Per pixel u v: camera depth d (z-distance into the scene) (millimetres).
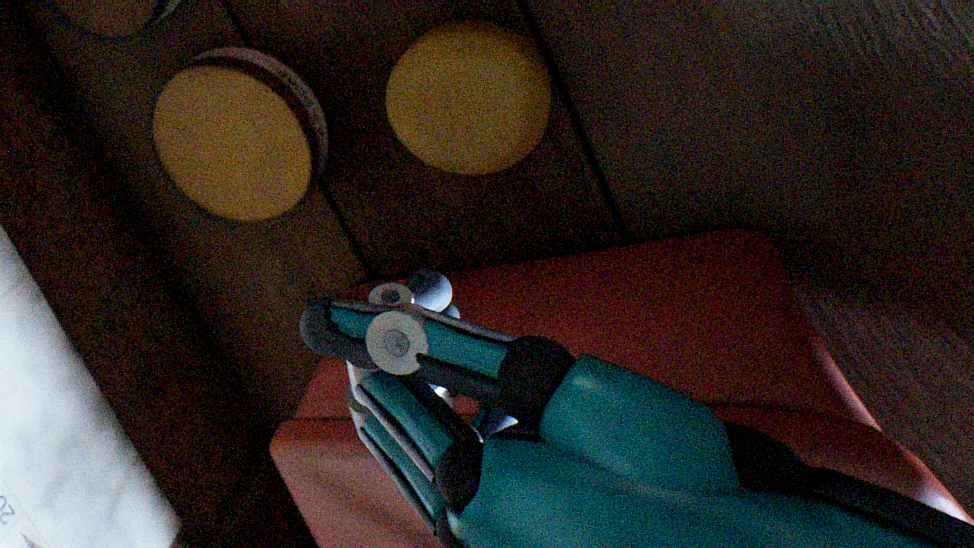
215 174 439
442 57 337
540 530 108
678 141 337
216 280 507
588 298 338
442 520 126
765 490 101
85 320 457
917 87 292
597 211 368
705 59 319
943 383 330
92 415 428
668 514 101
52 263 452
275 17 411
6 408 387
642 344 295
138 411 465
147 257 518
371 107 404
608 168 357
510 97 329
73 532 391
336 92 411
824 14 294
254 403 534
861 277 324
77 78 498
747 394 254
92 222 489
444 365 126
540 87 328
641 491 103
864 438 231
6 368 396
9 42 487
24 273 425
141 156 497
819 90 304
